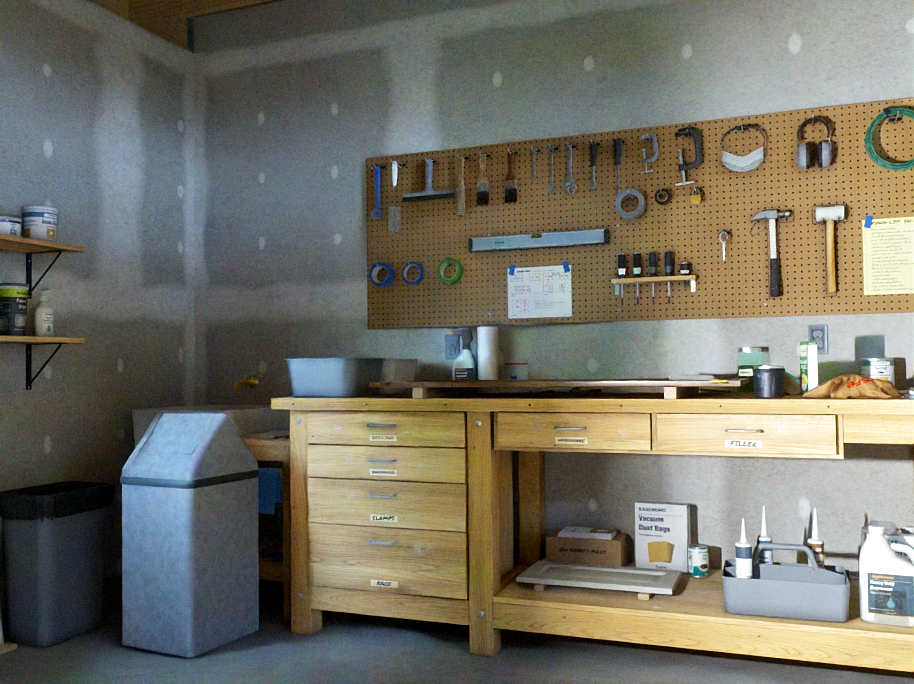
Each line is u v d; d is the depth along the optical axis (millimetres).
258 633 3303
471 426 3049
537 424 2943
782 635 2661
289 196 4163
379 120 3994
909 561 2653
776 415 2664
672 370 3484
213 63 4342
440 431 3073
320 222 4097
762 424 2678
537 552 3570
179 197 4264
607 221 3569
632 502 3532
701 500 3432
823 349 3276
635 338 3542
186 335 4292
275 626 3391
